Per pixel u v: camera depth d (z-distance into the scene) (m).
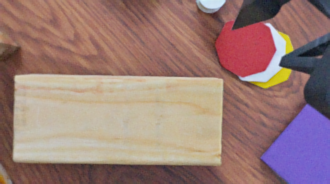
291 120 0.772
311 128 0.758
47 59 0.769
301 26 0.772
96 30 0.770
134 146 0.681
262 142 0.772
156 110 0.681
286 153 0.758
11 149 0.769
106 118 0.681
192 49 0.771
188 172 0.771
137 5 0.771
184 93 0.681
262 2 0.476
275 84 0.772
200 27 0.771
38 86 0.679
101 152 0.681
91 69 0.770
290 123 0.772
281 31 0.772
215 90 0.681
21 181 0.769
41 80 0.679
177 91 0.681
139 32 0.770
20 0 0.769
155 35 0.771
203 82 0.681
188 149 0.682
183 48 0.771
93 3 0.770
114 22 0.770
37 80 0.679
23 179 0.769
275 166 0.758
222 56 0.765
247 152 0.771
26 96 0.679
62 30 0.770
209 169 0.771
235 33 0.766
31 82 0.679
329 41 0.537
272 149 0.758
